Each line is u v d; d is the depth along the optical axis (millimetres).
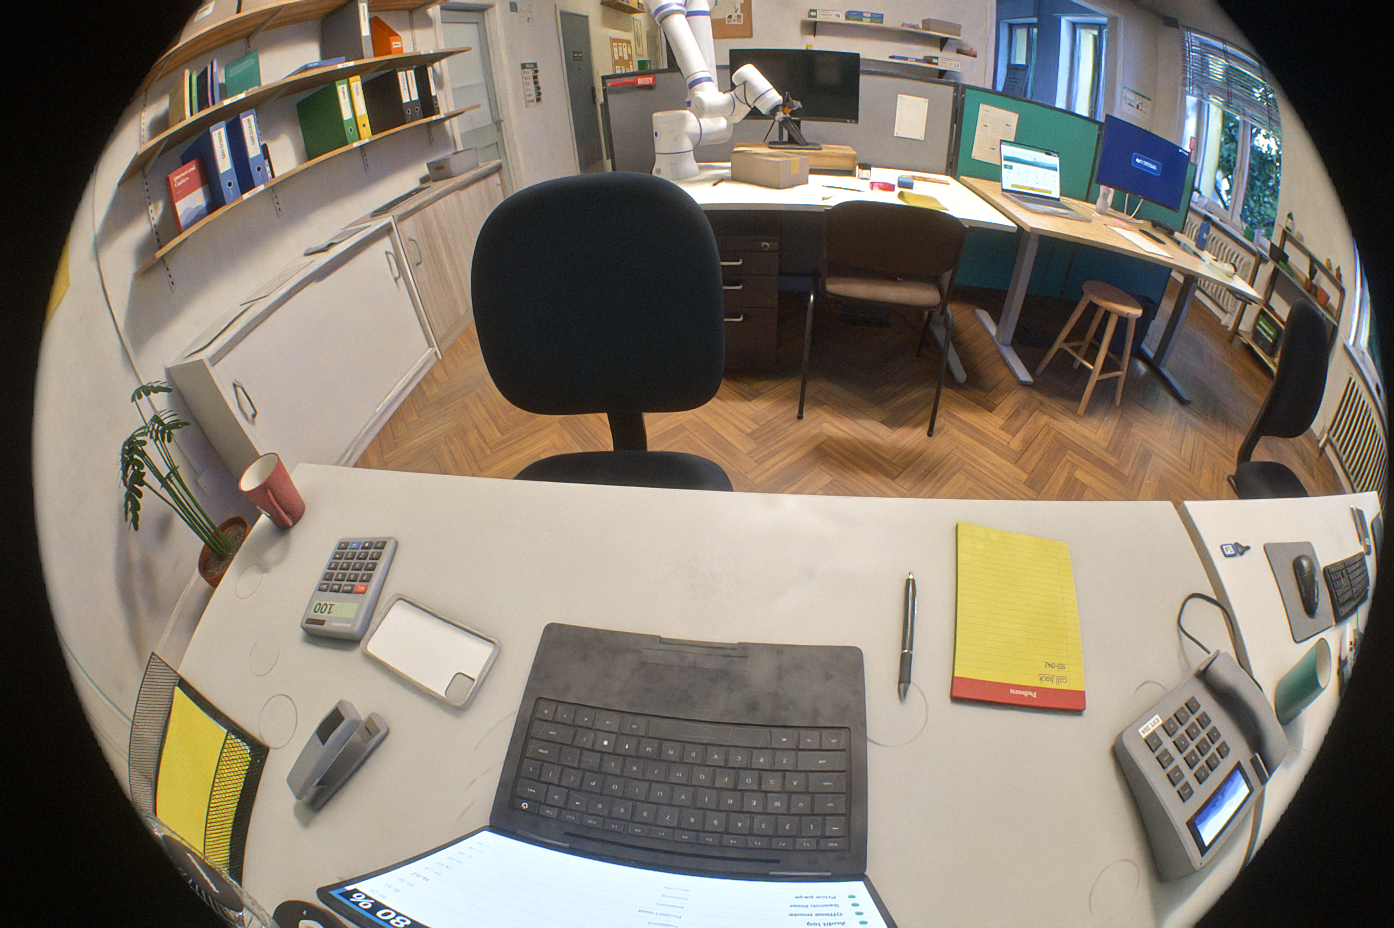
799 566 502
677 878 264
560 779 340
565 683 404
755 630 451
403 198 1997
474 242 2546
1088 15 3069
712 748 359
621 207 719
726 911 217
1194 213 2719
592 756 355
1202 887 123
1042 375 1977
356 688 395
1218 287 2555
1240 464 943
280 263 1508
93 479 636
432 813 312
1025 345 2166
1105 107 3088
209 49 582
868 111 1858
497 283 767
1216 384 1928
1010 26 5363
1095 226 1522
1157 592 417
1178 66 2054
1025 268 1829
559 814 317
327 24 1176
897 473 1582
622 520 559
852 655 413
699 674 410
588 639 438
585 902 209
